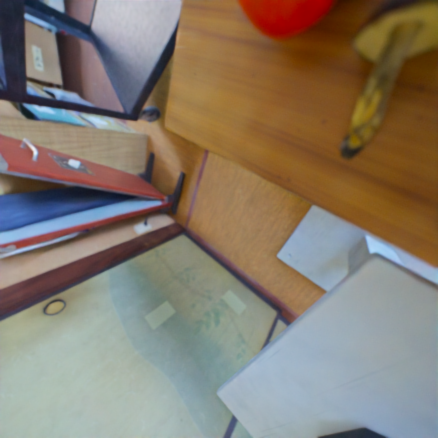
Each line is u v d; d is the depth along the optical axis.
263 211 0.903
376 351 0.157
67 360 0.578
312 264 0.822
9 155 0.572
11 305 0.630
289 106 0.123
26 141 0.657
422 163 0.095
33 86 1.344
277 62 0.120
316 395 0.212
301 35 0.108
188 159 1.098
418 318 0.133
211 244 1.199
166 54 0.765
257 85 0.131
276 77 0.122
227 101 0.148
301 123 0.122
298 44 0.111
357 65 0.098
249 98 0.137
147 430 0.514
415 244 0.106
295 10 0.079
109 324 0.695
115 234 1.067
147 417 0.533
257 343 0.816
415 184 0.099
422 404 0.148
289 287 0.943
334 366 0.186
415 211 0.102
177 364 0.660
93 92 1.507
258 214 0.925
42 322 0.636
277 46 0.117
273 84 0.125
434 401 0.143
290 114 0.124
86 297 0.747
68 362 0.575
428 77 0.086
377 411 0.173
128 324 0.715
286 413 0.253
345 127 0.109
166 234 1.194
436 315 0.127
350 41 0.097
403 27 0.073
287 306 0.985
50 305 0.690
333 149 0.116
